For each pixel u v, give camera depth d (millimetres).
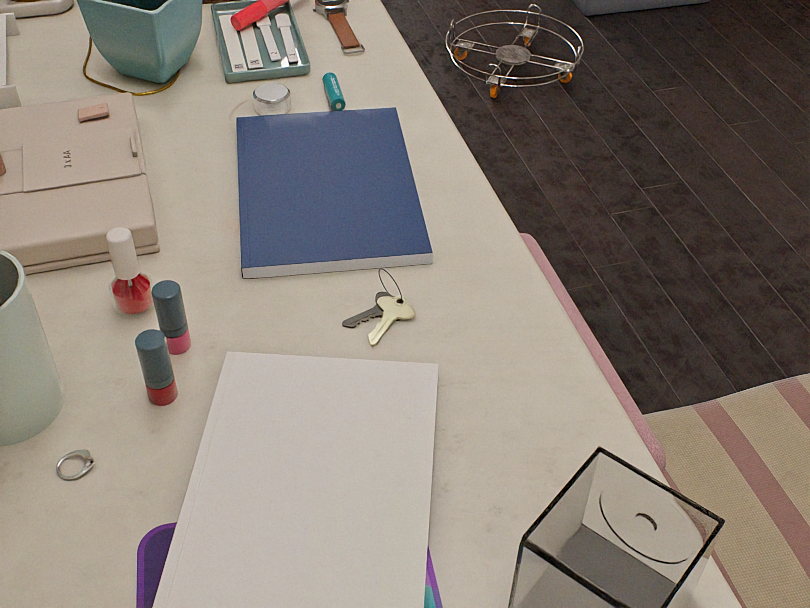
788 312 1826
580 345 697
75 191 770
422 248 754
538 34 2589
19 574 557
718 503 1506
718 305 1837
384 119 885
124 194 768
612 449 629
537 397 661
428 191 826
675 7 2714
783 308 1834
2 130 830
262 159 836
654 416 1631
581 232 1989
